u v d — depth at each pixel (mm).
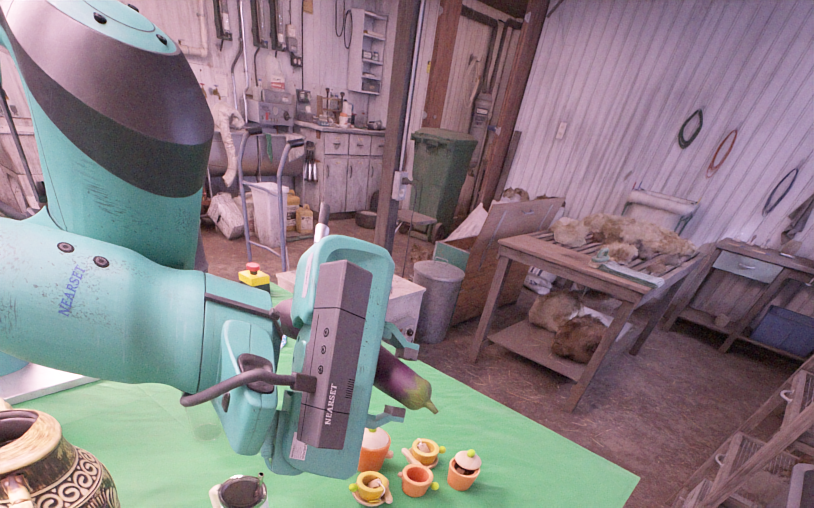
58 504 415
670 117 3678
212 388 254
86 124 211
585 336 2651
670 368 3458
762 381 3516
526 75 4194
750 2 3109
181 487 659
